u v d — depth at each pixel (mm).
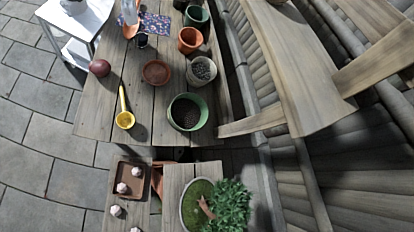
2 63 1042
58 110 945
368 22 124
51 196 458
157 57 661
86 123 393
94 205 493
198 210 225
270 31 216
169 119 425
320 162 197
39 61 1207
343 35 264
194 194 264
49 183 516
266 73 558
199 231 181
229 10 998
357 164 124
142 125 433
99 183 617
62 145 750
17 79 1000
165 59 661
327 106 118
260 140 412
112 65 587
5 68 1018
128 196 409
